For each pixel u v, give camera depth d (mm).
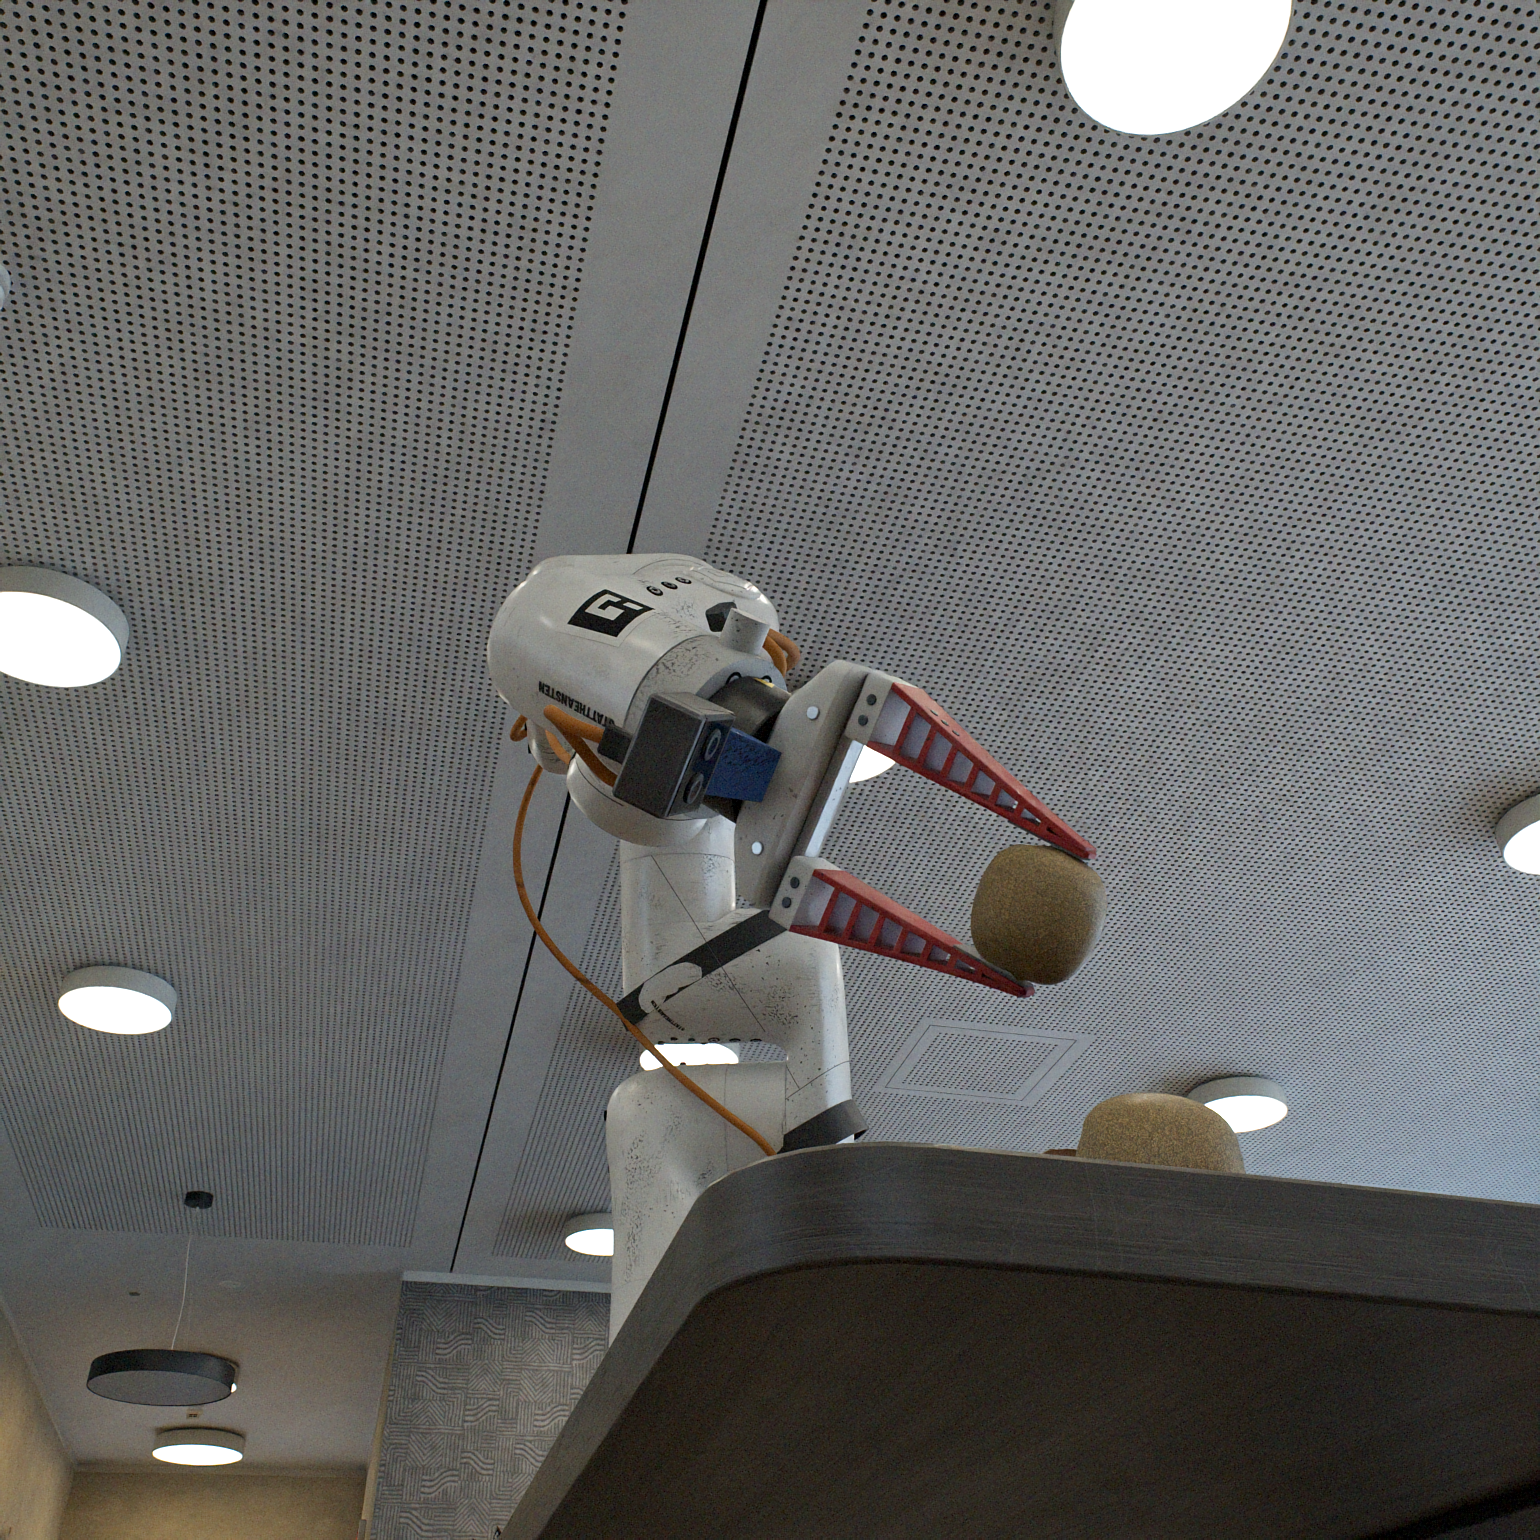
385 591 4124
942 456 3743
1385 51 2946
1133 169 3131
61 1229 7991
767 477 3796
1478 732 4644
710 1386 477
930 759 633
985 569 4065
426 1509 7995
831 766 661
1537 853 4990
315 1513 12198
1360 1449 535
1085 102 2906
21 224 3231
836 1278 396
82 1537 11808
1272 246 3284
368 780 4825
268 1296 8911
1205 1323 425
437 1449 8151
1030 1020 6167
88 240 3260
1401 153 3114
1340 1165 7366
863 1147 402
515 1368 8442
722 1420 510
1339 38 2928
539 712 732
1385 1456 543
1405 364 3533
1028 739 4664
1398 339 3477
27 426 3666
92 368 3527
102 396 3600
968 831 5069
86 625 4080
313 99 3005
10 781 4821
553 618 723
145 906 5431
